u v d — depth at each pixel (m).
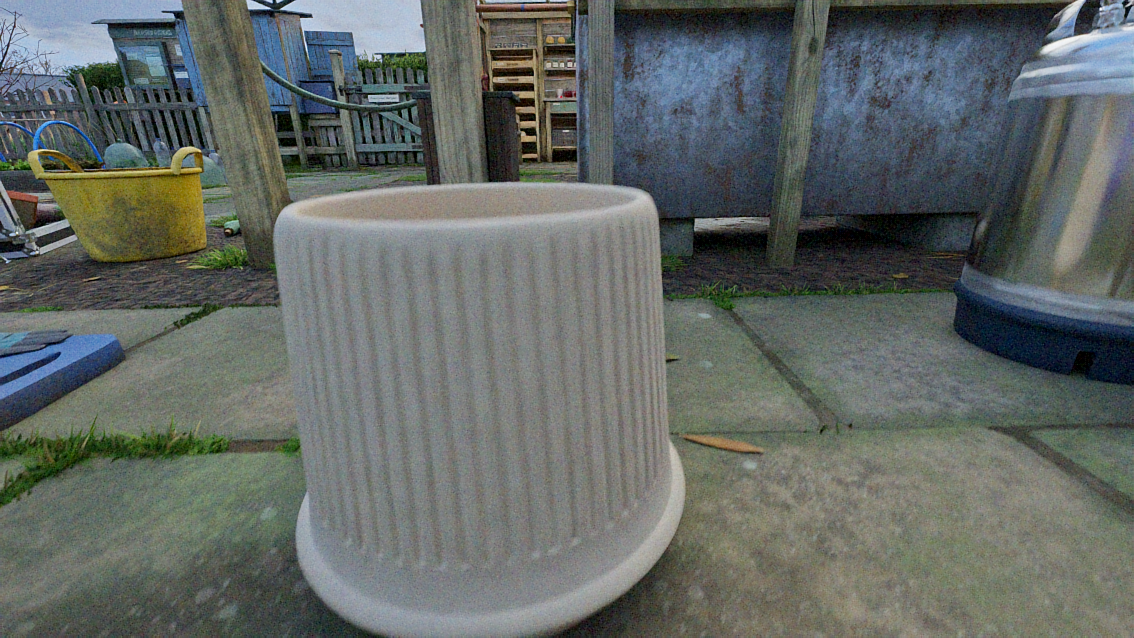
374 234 0.204
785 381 0.592
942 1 0.980
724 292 0.917
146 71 6.931
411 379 0.217
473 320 0.210
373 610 0.255
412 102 1.341
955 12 1.040
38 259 1.329
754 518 0.378
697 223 1.727
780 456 0.451
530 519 0.245
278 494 0.413
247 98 1.070
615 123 1.105
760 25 1.042
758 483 0.416
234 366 0.656
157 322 0.830
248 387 0.598
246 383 0.608
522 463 0.235
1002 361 0.631
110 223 1.234
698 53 1.058
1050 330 0.586
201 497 0.411
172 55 6.866
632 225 0.247
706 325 0.773
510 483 0.235
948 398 0.545
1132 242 0.522
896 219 1.385
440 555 0.244
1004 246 0.622
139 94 5.811
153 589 0.325
